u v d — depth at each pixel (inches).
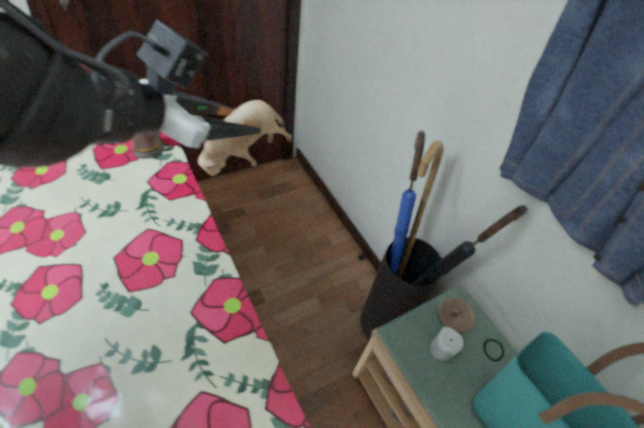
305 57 68.12
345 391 54.16
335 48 58.19
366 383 53.96
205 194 75.84
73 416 18.57
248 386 21.12
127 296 23.68
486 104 36.81
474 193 42.14
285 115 76.25
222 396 20.57
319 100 68.62
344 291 65.10
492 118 36.72
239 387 21.02
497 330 43.46
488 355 40.95
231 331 23.13
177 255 26.20
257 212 74.41
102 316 22.55
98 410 19.02
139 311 23.14
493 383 32.71
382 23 46.54
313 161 79.95
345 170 68.20
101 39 48.93
